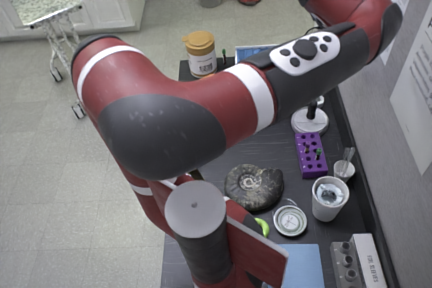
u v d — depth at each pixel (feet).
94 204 7.334
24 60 10.540
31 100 9.445
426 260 2.407
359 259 3.128
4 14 10.126
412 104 2.466
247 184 3.762
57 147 8.365
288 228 3.497
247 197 3.617
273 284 1.901
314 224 3.528
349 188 3.730
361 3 1.799
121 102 1.257
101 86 1.348
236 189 3.688
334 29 1.607
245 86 1.352
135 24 10.738
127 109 1.234
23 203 7.511
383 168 3.045
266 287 3.211
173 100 1.244
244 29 10.448
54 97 9.431
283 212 3.594
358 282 3.026
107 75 1.355
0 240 7.038
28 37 11.109
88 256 6.665
